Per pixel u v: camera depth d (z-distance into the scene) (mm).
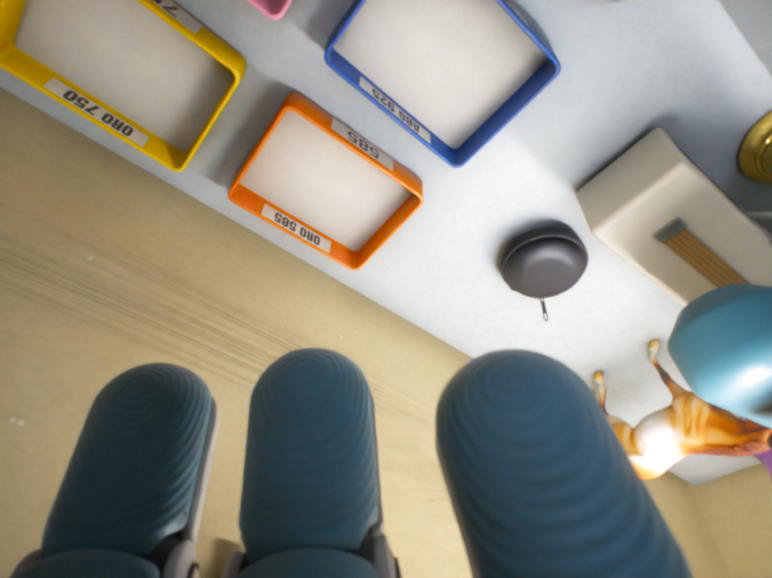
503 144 447
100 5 378
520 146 448
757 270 448
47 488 302
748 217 440
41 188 411
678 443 536
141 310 402
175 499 56
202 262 469
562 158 455
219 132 444
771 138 429
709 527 802
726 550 774
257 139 447
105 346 368
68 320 363
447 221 500
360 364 523
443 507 483
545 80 385
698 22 385
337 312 546
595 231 425
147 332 395
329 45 367
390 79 406
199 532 337
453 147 443
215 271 472
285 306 503
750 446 480
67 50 398
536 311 580
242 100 425
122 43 394
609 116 430
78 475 55
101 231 421
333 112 430
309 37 392
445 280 551
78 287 382
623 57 400
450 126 431
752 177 462
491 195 481
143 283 417
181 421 60
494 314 584
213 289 458
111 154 476
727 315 316
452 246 521
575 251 484
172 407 60
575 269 494
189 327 420
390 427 499
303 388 53
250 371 433
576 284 552
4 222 377
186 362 400
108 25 386
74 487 54
